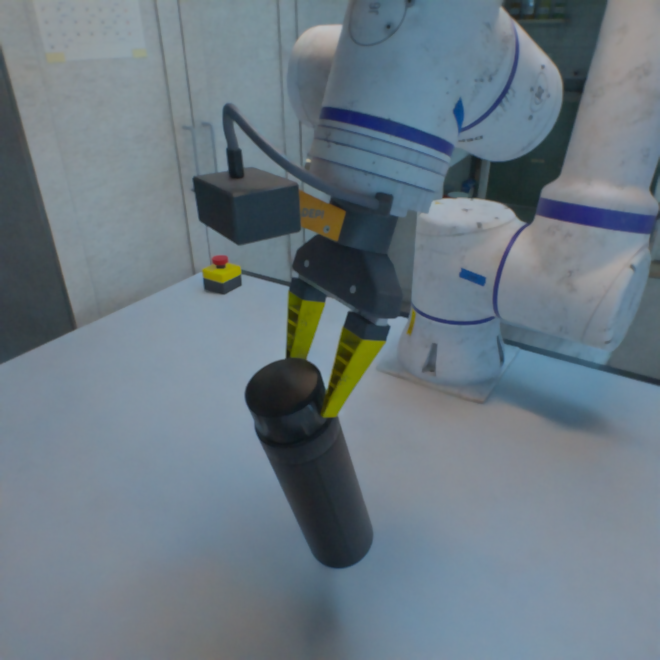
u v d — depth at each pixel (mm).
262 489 769
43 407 944
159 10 1268
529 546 679
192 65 1384
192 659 563
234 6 1456
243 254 1745
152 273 1459
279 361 459
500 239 844
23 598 627
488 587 630
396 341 1124
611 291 740
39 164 1131
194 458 826
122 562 667
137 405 945
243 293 1338
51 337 1397
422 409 924
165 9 1280
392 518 720
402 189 370
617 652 564
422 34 337
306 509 494
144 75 1287
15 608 616
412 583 636
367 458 821
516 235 837
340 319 1212
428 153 365
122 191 1318
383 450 836
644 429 871
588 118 748
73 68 1145
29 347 1497
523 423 888
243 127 331
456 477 784
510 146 484
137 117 1300
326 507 491
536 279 799
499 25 375
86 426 897
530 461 811
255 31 1540
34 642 582
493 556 667
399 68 343
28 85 1074
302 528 531
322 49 523
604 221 737
